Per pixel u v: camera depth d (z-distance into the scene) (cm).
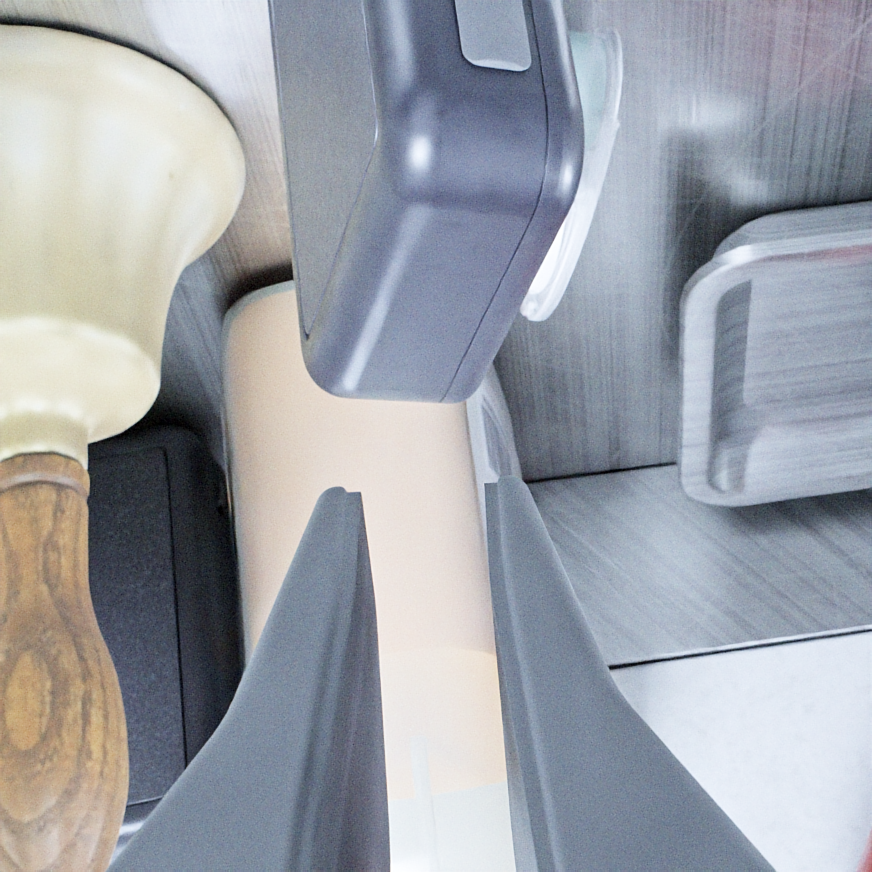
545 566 12.8
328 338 25.2
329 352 25.4
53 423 33.9
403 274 23.6
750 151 40.6
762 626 51.9
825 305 46.3
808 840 49.7
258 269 41.5
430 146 21.9
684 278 44.8
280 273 41.8
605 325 46.2
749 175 41.4
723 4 36.1
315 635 12.1
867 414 51.7
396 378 25.9
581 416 50.3
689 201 41.9
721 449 51.1
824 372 49.5
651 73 37.6
